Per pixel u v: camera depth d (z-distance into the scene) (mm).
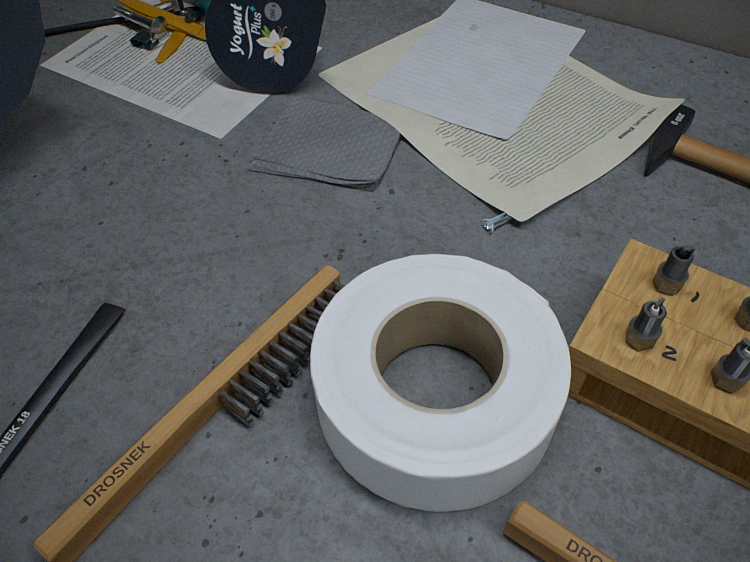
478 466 359
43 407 435
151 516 398
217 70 680
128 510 401
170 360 466
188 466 417
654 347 405
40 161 598
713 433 386
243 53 632
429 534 389
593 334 412
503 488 389
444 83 659
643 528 389
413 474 357
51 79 676
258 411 434
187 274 514
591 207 552
